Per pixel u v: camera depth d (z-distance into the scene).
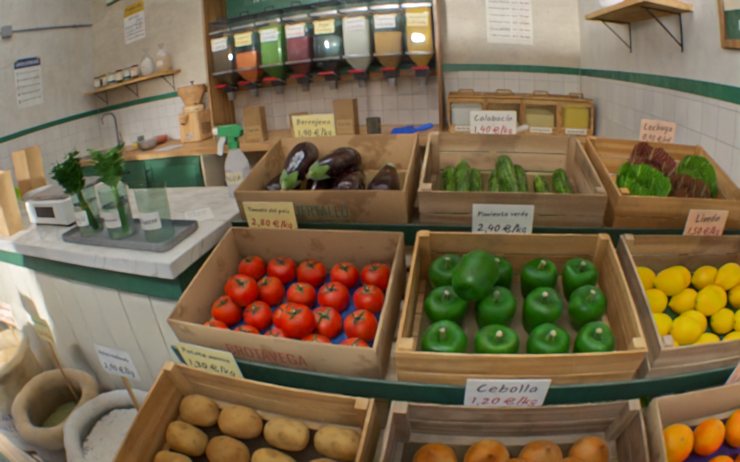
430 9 2.238
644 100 1.380
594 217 0.783
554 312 0.649
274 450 0.595
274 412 0.689
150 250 0.825
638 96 1.439
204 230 0.934
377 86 2.642
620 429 0.515
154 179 2.652
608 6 1.210
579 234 0.755
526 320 0.683
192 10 2.687
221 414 0.648
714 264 0.712
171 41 2.813
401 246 0.811
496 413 0.555
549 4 2.195
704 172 0.818
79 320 1.031
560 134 2.124
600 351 0.561
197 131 2.729
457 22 2.381
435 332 0.651
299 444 0.604
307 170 1.017
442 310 0.690
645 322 0.574
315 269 0.863
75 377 0.988
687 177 0.789
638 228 0.768
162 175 2.623
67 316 1.048
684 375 0.516
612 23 1.615
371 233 0.846
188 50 2.814
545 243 0.780
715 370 0.499
